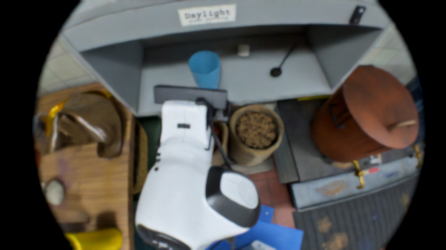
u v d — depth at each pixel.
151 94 0.539
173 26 0.269
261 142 0.993
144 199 0.192
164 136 0.263
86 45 0.263
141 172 0.861
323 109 0.897
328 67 0.546
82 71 0.666
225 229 0.216
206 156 0.262
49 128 0.583
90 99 0.597
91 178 0.570
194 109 0.244
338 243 1.211
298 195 1.196
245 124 1.036
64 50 0.542
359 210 1.302
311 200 1.182
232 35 0.631
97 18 0.225
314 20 0.291
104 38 0.261
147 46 0.612
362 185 0.858
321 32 0.545
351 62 0.442
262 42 0.629
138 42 0.562
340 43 0.469
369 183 1.221
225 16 0.267
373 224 1.256
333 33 0.488
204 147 0.264
